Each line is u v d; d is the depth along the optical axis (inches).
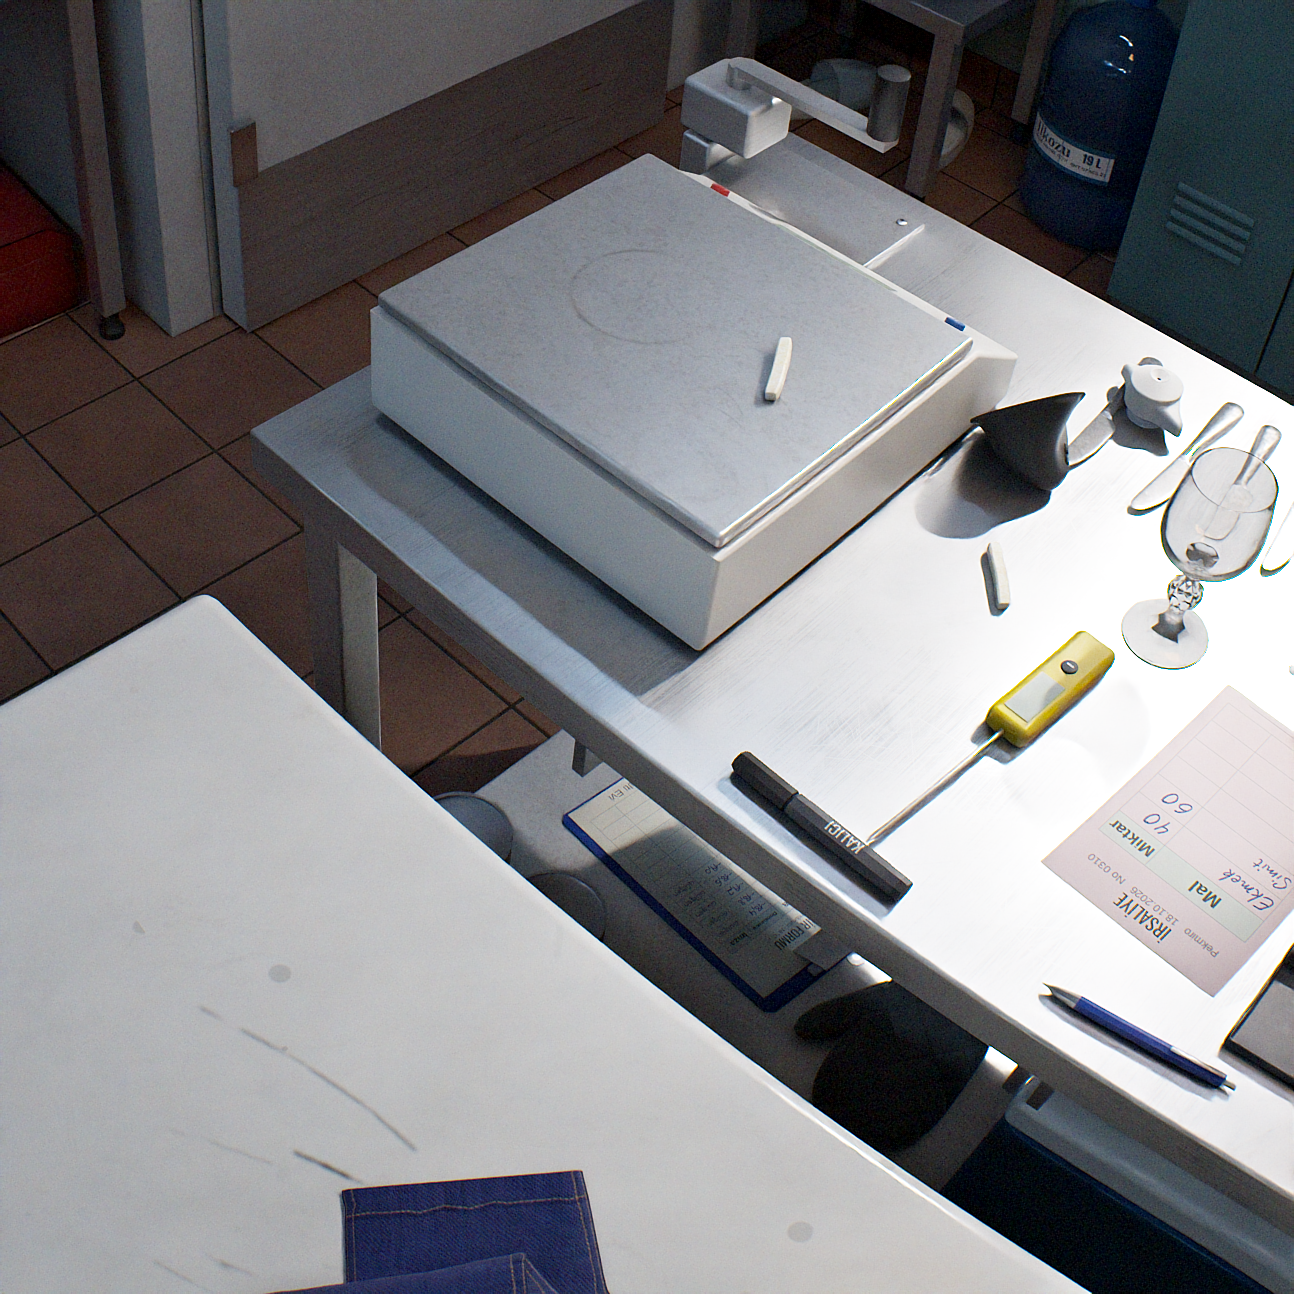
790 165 58.42
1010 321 51.69
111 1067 29.22
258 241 97.66
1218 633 40.34
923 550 43.14
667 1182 27.61
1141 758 36.89
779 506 39.31
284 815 35.30
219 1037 30.16
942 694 38.88
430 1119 28.81
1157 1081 28.91
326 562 48.13
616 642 40.24
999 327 51.42
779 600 41.56
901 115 51.78
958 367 43.95
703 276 46.08
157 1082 29.04
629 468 39.52
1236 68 90.93
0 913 32.22
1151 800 35.73
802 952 57.85
